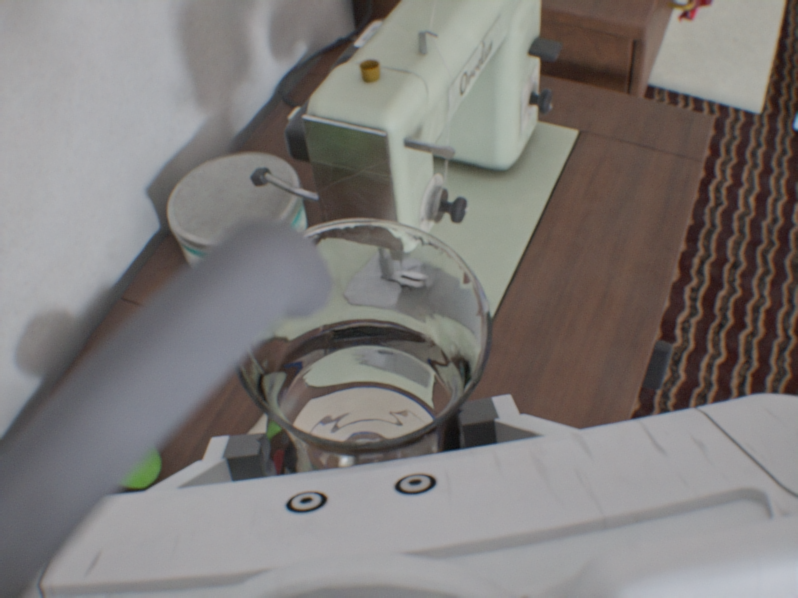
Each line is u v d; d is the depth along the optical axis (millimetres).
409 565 112
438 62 602
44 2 595
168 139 817
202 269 50
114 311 772
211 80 855
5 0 555
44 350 725
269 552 142
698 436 159
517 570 131
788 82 2177
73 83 662
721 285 1717
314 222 828
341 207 624
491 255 783
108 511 162
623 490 145
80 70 665
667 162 854
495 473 159
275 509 156
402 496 155
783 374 1560
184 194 782
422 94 576
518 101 784
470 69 644
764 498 135
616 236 790
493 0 668
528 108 819
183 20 776
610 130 892
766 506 134
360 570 109
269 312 52
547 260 776
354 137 562
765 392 1537
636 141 878
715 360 1596
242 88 916
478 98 778
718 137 2027
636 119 903
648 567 104
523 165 861
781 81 2180
